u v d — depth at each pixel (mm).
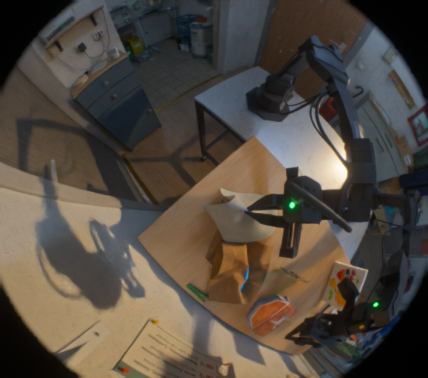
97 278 152
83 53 346
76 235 173
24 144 165
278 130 527
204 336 210
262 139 517
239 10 619
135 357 68
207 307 313
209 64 1595
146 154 1324
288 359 210
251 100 543
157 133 1367
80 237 180
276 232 354
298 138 523
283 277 329
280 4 418
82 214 224
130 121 993
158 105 1438
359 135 130
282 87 424
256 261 325
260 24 840
